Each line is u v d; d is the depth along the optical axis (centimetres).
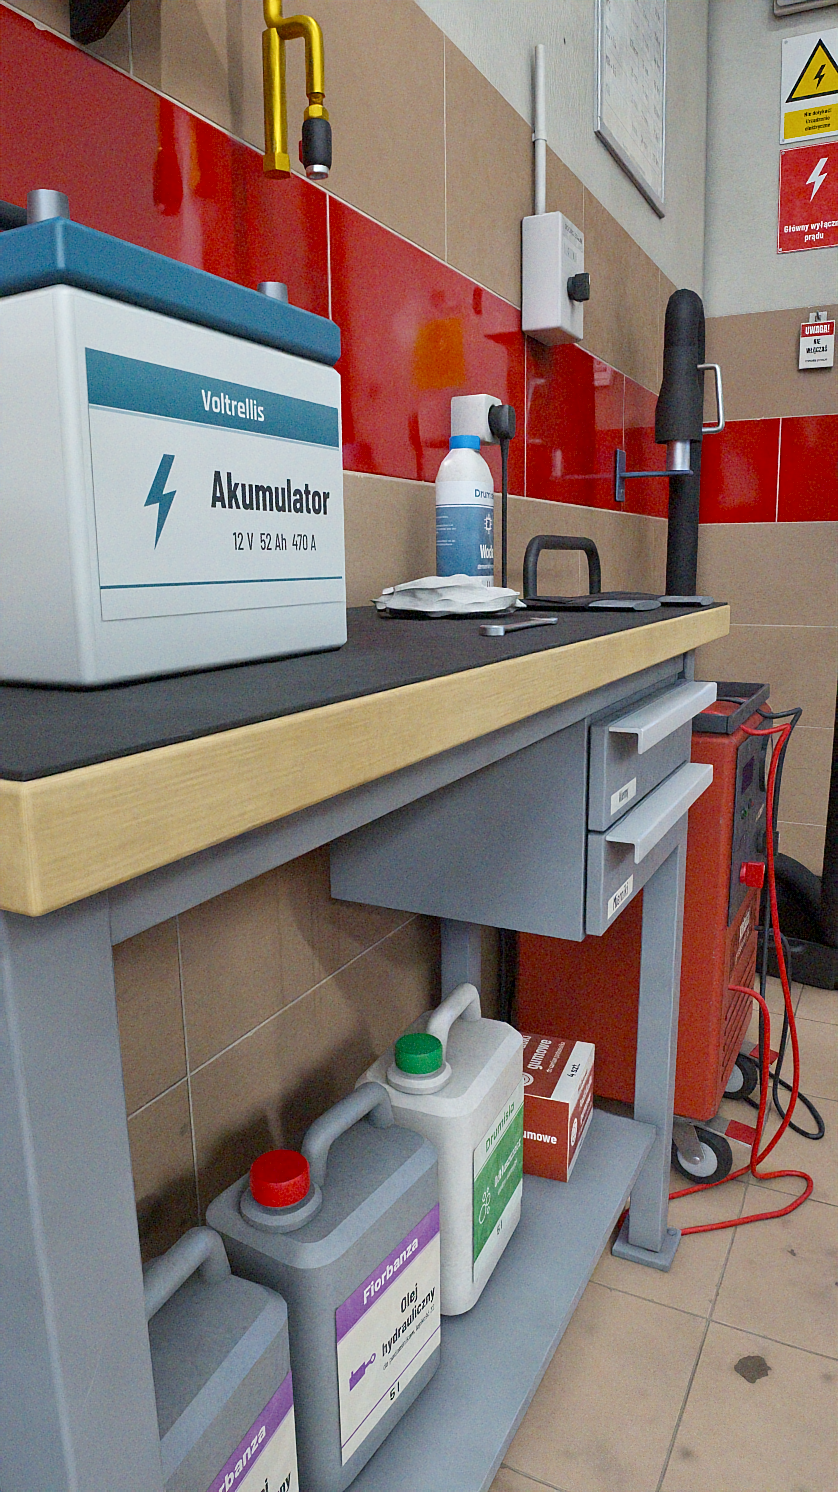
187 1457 53.5
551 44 156.9
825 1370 109.3
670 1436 101.4
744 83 258.2
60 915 30.4
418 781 53.3
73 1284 31.9
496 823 88.2
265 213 92.9
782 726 134.1
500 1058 96.9
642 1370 110.3
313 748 36.1
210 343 44.1
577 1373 110.2
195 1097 93.8
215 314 44.2
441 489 116.1
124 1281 34.1
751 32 255.0
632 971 138.8
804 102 251.9
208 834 30.9
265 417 48.2
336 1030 117.4
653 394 229.0
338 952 116.4
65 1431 32.0
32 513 39.0
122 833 27.5
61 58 69.6
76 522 38.3
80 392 37.5
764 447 272.7
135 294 39.9
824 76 248.5
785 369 266.5
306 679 43.2
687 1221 136.3
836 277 256.6
